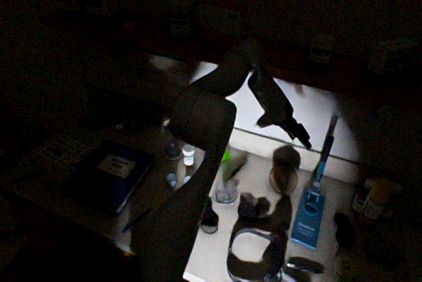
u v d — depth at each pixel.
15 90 1.910
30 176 1.231
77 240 1.209
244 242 1.043
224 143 0.492
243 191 1.218
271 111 0.816
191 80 1.343
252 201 1.181
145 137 1.452
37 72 1.730
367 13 0.948
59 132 1.455
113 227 1.068
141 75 1.431
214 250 1.016
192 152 1.268
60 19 1.188
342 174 1.262
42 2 1.447
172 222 0.490
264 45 1.065
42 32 1.551
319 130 1.223
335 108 1.149
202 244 1.031
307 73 0.916
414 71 0.956
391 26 0.941
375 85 0.876
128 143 1.414
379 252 1.029
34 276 1.836
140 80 1.449
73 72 1.614
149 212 1.123
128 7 1.276
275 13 1.057
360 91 0.847
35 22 1.534
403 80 0.907
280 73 0.911
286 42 1.094
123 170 1.228
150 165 1.301
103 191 1.142
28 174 1.241
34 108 1.930
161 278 0.496
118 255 1.131
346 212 1.156
